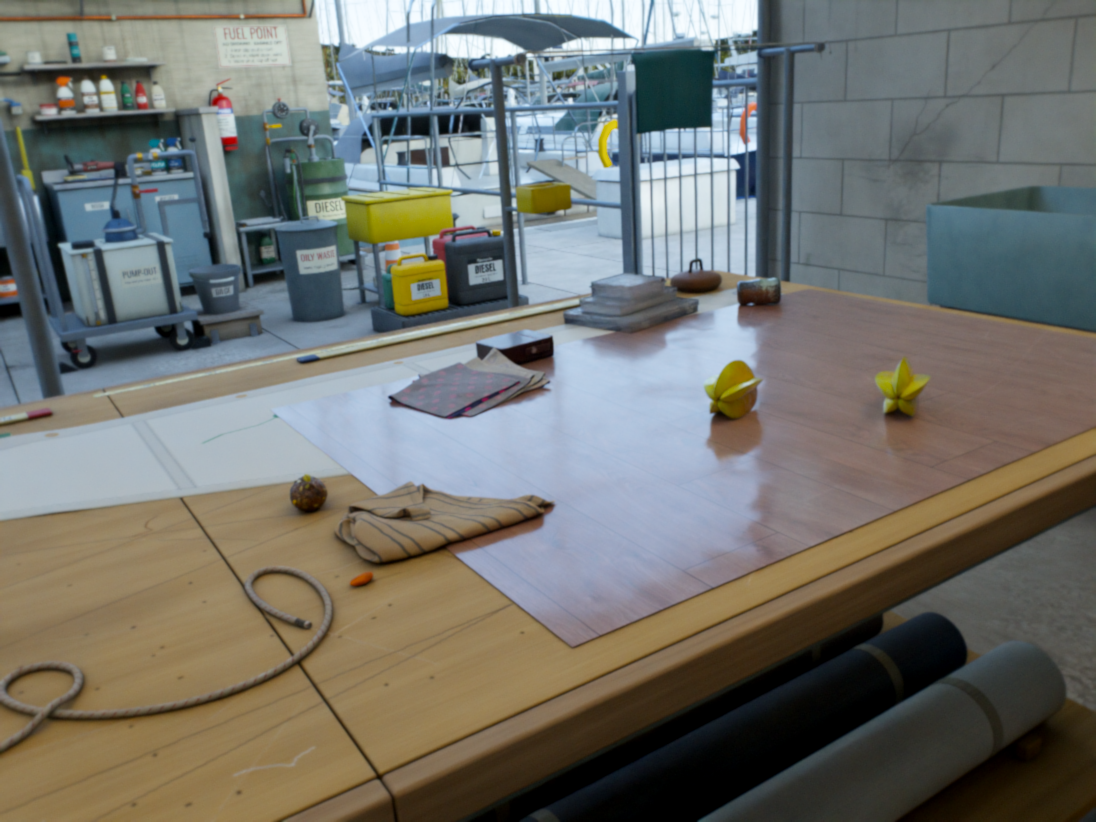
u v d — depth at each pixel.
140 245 4.936
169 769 0.629
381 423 1.286
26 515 1.056
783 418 1.207
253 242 7.499
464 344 1.683
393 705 0.681
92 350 4.933
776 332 1.624
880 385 1.178
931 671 1.537
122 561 0.932
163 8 6.770
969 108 3.292
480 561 0.883
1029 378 1.300
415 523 0.928
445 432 1.235
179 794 0.605
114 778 0.624
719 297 1.925
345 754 0.632
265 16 7.128
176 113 6.934
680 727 1.473
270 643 0.771
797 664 1.601
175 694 0.711
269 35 7.201
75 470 1.186
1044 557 2.430
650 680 0.698
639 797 1.252
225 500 1.065
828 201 3.904
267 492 1.080
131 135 6.847
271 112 6.995
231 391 1.486
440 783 0.611
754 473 1.042
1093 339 1.464
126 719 0.685
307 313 5.675
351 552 0.920
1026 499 0.943
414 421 1.286
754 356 1.489
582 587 0.824
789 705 1.408
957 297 2.779
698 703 0.863
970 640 2.097
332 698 0.694
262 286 6.986
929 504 0.944
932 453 1.066
